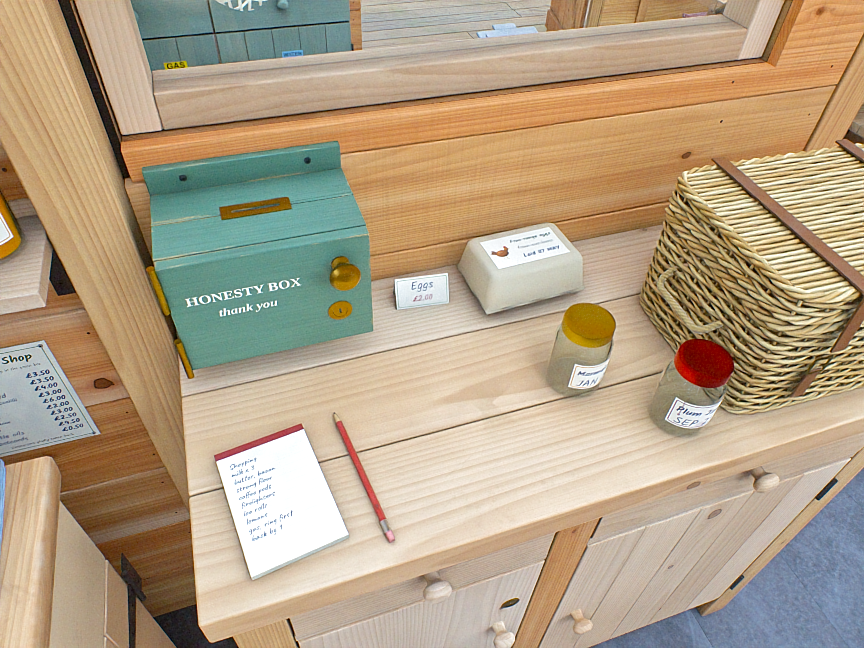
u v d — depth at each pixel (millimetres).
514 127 812
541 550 807
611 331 706
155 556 1246
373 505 655
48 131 583
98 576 768
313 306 712
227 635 604
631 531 875
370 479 682
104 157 626
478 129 796
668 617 1463
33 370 826
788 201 729
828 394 782
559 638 1164
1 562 585
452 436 725
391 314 862
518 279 828
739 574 1282
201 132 702
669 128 901
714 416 758
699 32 843
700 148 949
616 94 828
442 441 719
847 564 1569
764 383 719
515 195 894
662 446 725
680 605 1305
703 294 752
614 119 857
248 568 601
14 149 584
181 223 664
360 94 742
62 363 842
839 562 1572
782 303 636
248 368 785
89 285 711
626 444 725
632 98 841
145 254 741
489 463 701
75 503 1053
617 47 811
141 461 1033
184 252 631
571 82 826
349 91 735
